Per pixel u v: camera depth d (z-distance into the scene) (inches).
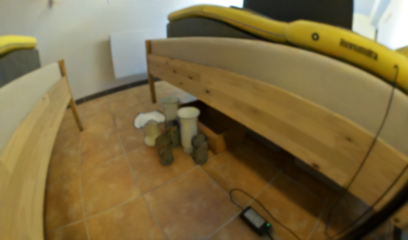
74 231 13.53
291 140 15.44
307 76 12.59
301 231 16.39
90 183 22.63
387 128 6.51
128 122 42.32
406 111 4.39
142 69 65.88
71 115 45.54
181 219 19.63
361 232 3.43
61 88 23.49
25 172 6.29
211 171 28.27
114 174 25.64
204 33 29.11
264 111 17.43
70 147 30.34
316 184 23.90
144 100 56.32
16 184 4.39
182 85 31.58
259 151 33.26
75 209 17.00
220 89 22.53
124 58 57.61
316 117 12.24
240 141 35.79
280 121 15.99
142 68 65.64
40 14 22.19
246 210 19.82
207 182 26.01
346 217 15.82
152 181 25.44
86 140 33.64
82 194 20.06
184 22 33.02
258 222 17.91
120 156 30.12
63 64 25.84
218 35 26.34
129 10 49.92
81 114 46.28
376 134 7.66
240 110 20.66
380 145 6.85
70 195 18.99
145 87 70.09
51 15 26.66
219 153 32.27
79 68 47.88
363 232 3.32
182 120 27.16
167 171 27.79
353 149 9.43
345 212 16.76
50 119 15.61
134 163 28.81
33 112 10.40
